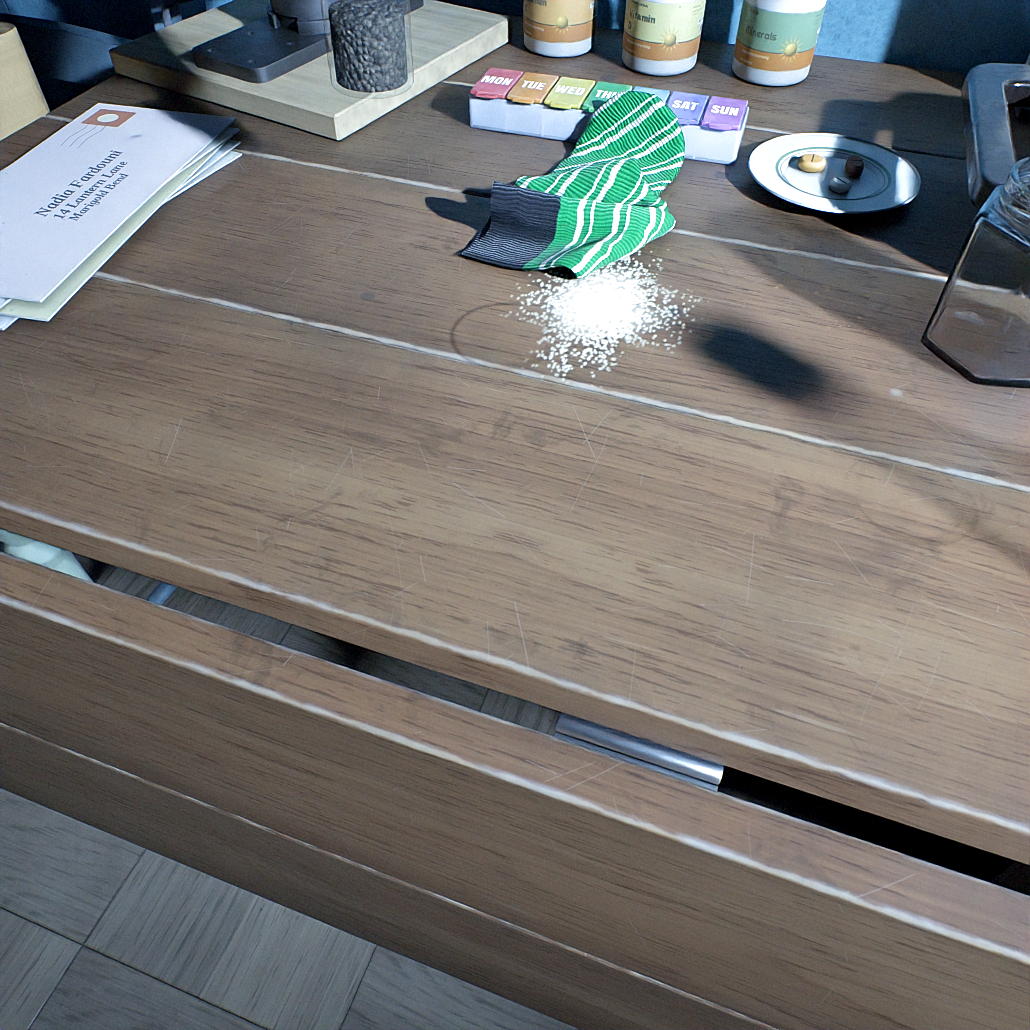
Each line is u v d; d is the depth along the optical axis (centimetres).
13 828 100.2
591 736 29.7
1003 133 44.7
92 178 50.3
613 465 35.6
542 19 64.1
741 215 49.7
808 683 28.6
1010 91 49.8
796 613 30.5
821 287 44.7
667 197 51.2
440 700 31.2
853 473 35.3
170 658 32.4
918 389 39.0
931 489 34.7
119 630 33.2
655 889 31.6
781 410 38.0
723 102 54.4
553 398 38.5
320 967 90.2
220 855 54.0
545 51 65.7
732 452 36.2
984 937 25.7
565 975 45.2
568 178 46.3
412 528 33.2
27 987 88.9
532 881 36.0
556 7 63.2
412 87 60.3
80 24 90.3
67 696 40.5
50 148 53.0
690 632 29.9
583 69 64.7
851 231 48.5
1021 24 62.1
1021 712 27.8
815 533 33.1
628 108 52.7
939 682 28.6
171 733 38.9
